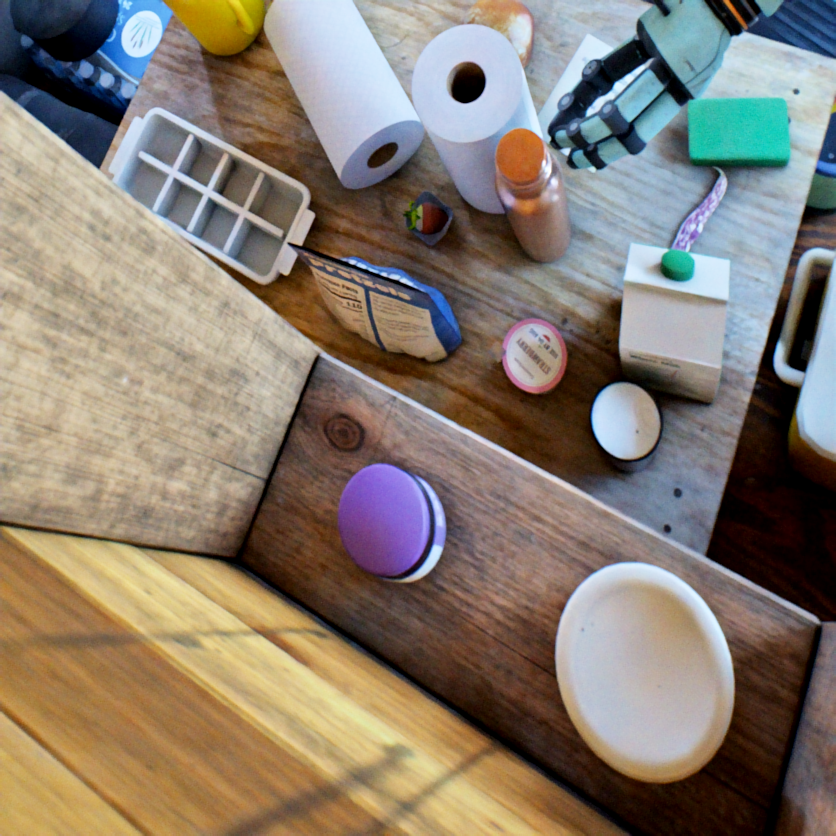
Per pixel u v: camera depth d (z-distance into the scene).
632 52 1.100
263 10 1.521
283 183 1.386
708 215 1.216
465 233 1.310
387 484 0.675
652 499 1.131
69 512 0.543
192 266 0.592
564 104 1.130
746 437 1.829
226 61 1.522
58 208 0.469
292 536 0.755
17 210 0.444
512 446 1.198
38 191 0.453
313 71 1.332
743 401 1.138
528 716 0.666
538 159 1.050
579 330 1.222
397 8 1.462
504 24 1.333
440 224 1.300
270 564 0.753
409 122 1.290
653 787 0.631
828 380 1.481
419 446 0.750
